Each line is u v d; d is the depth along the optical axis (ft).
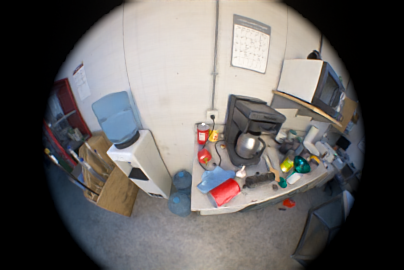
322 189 2.881
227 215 3.133
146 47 1.093
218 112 2.263
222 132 2.595
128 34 0.751
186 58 1.393
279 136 2.172
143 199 3.421
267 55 1.214
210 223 2.889
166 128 2.518
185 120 2.385
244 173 1.422
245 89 1.849
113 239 1.518
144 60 1.283
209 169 1.632
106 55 0.886
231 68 1.544
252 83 1.736
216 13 0.674
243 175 1.412
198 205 1.127
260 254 1.583
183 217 3.049
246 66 1.468
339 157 2.189
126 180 3.002
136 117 2.194
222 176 1.477
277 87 1.714
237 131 1.829
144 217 2.772
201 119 2.385
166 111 2.178
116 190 2.318
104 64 1.018
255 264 1.293
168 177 3.845
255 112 0.968
